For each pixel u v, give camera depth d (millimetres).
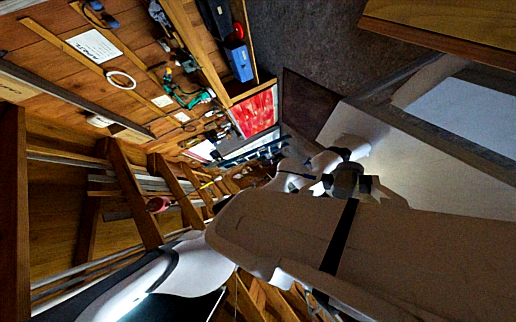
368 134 518
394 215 74
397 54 802
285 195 117
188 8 1219
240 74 1627
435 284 50
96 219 1424
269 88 1895
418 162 449
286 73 1623
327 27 967
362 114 474
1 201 785
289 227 88
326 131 704
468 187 391
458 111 631
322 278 52
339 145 575
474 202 409
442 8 170
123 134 1691
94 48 1143
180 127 2317
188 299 1069
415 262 56
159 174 2681
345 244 69
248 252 73
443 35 184
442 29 181
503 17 148
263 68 1904
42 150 1231
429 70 665
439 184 451
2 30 890
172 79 1642
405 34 208
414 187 540
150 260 158
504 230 56
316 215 90
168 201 1471
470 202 418
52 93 1086
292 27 1158
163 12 861
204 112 2324
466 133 666
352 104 484
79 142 1687
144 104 1724
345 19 861
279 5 1104
